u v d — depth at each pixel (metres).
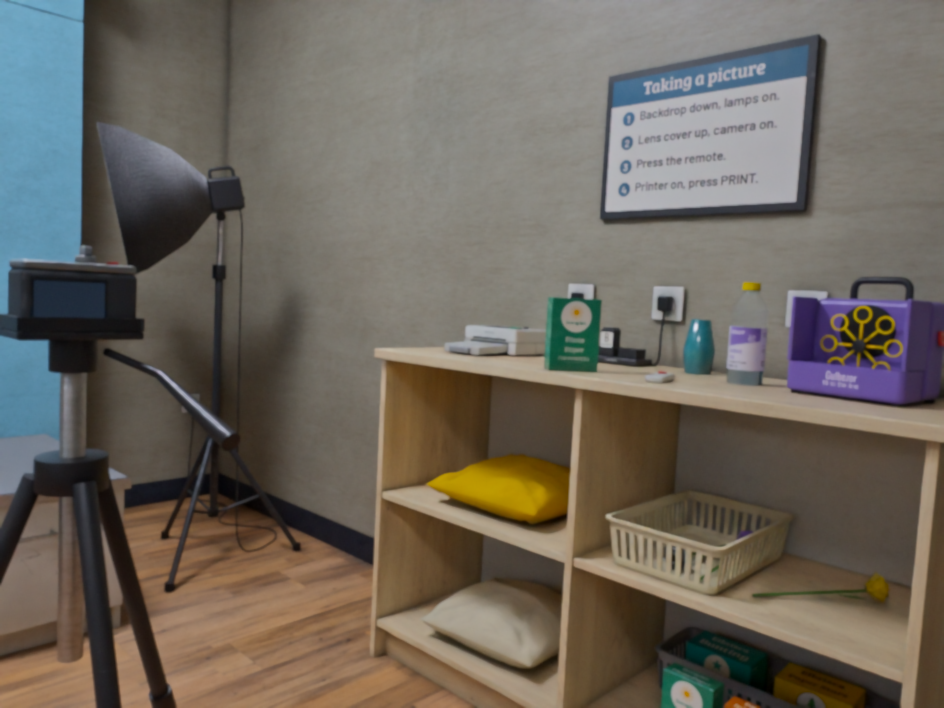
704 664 1.648
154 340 3.296
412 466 2.079
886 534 1.524
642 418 1.716
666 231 1.877
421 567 2.140
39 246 2.600
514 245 2.232
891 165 1.518
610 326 1.999
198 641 2.082
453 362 1.769
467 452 2.237
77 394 0.859
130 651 2.007
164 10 3.200
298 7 3.019
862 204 1.557
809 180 1.631
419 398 2.075
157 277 3.281
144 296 3.247
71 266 0.829
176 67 3.259
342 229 2.837
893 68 1.512
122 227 2.293
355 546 2.809
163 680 1.055
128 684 1.843
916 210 1.488
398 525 2.061
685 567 1.417
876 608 1.374
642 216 1.907
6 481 1.991
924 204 1.478
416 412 2.072
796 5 1.644
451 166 2.415
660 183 1.868
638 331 1.939
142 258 2.332
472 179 2.350
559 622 1.874
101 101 3.051
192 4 3.285
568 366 1.602
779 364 1.685
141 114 3.169
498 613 1.851
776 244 1.684
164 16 3.202
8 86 2.491
